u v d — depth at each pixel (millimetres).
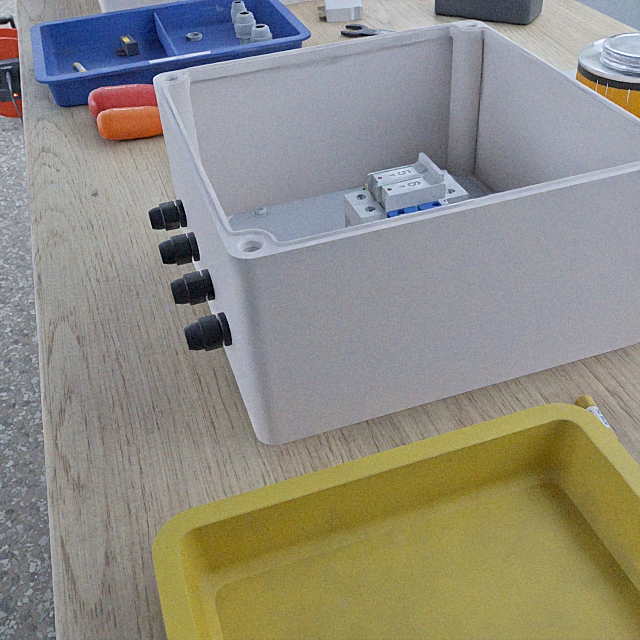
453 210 408
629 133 481
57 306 591
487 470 421
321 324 423
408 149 691
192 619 338
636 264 474
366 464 400
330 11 1064
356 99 646
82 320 575
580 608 371
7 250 2166
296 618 375
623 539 392
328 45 610
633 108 569
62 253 649
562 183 423
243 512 381
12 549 1382
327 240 392
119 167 766
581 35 976
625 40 589
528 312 469
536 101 578
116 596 394
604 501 402
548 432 420
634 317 503
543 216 428
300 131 647
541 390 490
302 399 451
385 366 457
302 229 628
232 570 395
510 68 603
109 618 384
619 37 595
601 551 394
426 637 364
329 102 640
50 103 904
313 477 395
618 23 1001
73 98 881
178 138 496
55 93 873
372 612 375
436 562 395
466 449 407
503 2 1011
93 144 811
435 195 543
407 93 658
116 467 461
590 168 534
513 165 634
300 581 391
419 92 661
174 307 581
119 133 796
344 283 411
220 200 661
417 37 628
